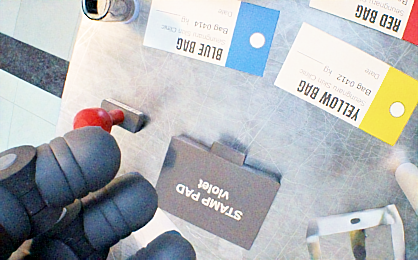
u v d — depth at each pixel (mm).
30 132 1397
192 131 321
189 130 322
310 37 276
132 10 300
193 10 296
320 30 273
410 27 253
